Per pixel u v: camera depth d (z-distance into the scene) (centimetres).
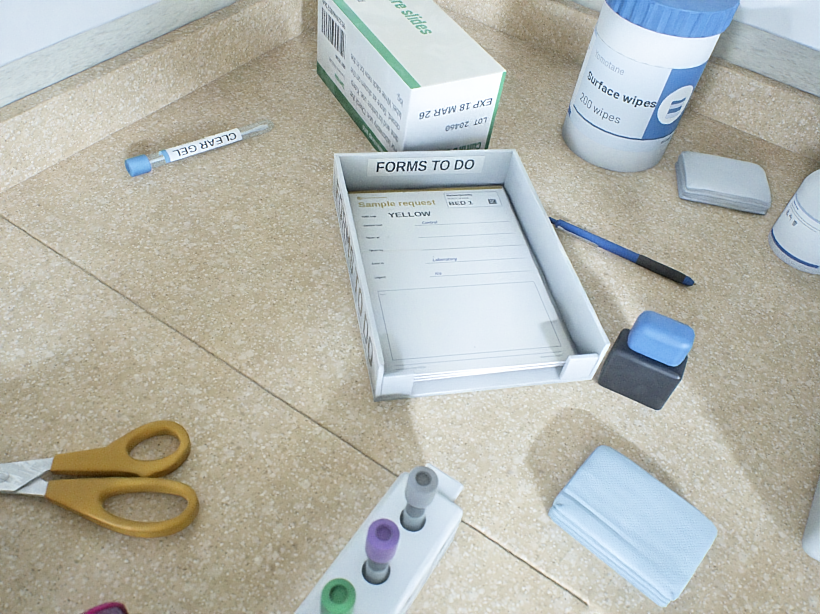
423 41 65.9
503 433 49.8
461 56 64.9
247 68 77.4
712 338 58.5
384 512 40.3
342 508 44.6
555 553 44.3
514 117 77.4
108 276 55.1
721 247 66.6
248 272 57.2
